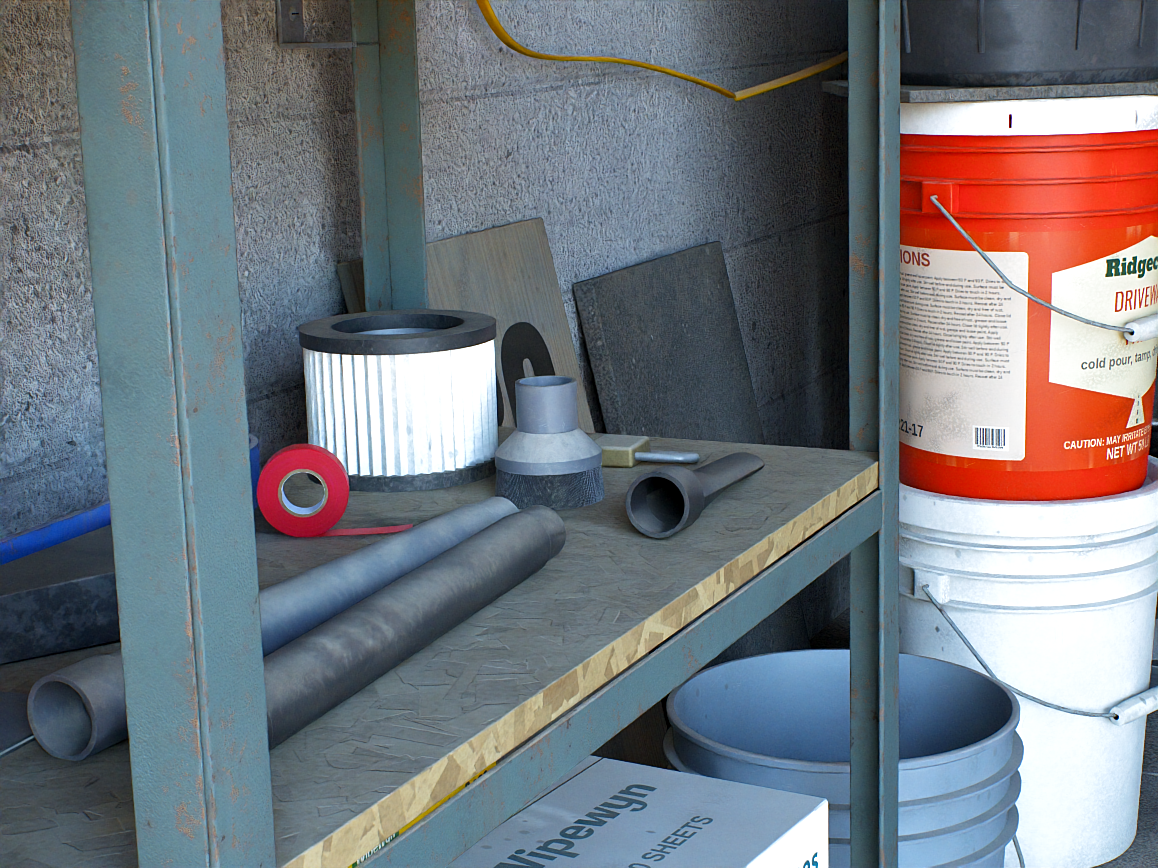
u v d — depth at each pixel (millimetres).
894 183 1357
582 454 1279
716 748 1578
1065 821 1946
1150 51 1830
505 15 1835
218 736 704
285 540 1222
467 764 880
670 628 1073
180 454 680
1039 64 1789
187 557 688
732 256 2367
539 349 1852
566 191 1973
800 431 2617
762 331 2470
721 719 1772
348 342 1321
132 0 652
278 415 1552
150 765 713
